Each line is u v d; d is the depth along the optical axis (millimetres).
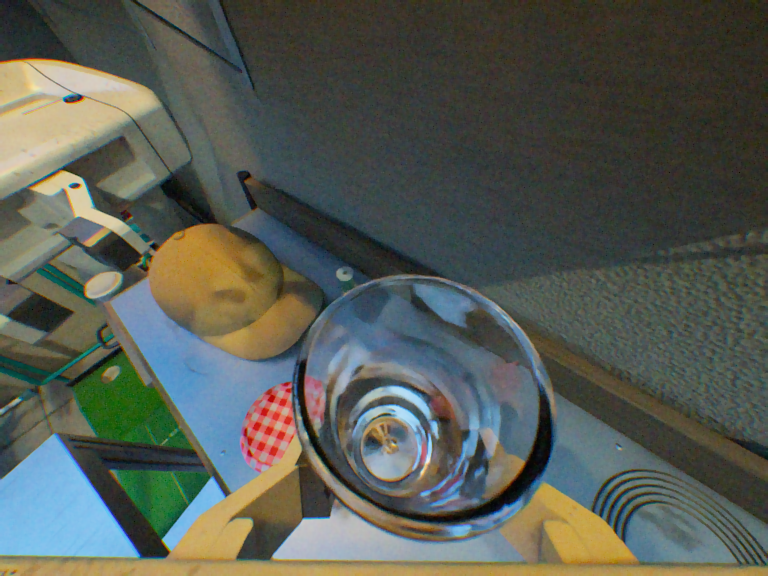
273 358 366
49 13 743
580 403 296
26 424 1170
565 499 61
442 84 199
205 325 350
